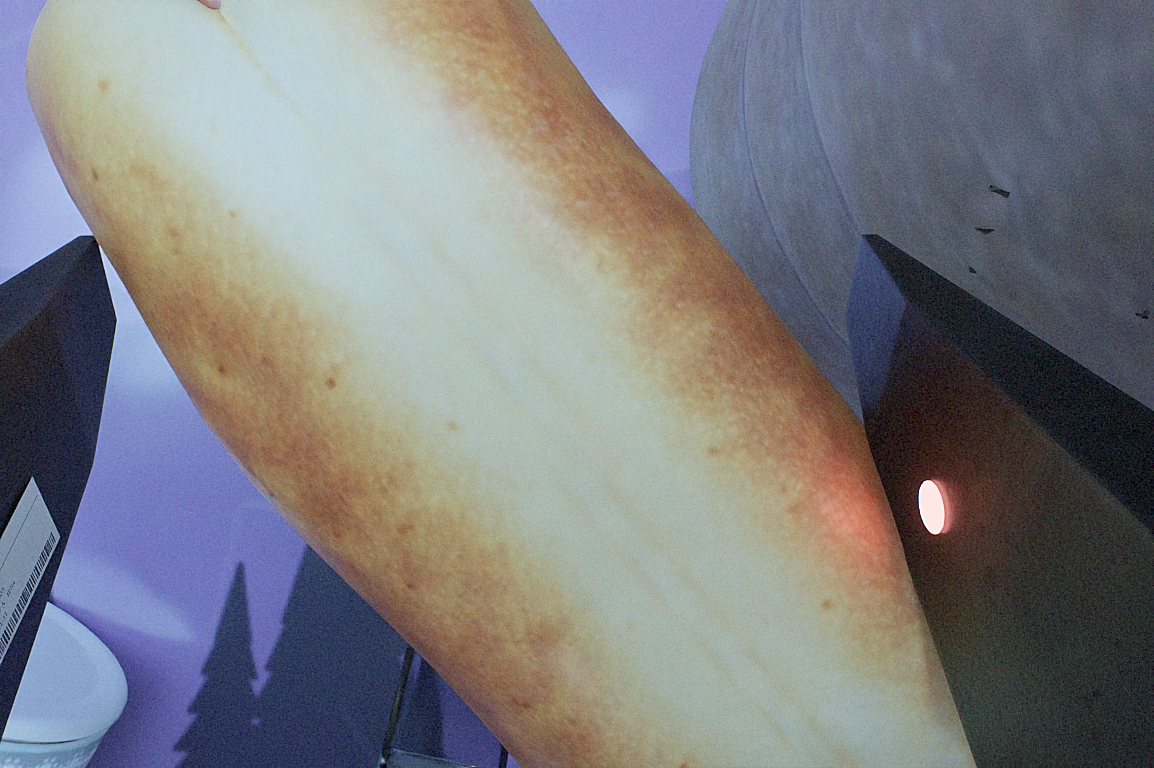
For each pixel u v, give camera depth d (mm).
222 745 388
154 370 385
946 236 192
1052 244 153
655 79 391
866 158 214
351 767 390
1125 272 139
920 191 192
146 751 387
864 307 125
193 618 387
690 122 392
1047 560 95
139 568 386
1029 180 148
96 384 120
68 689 340
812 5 232
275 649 388
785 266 317
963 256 190
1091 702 91
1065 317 168
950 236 190
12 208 382
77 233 383
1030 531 96
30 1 382
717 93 356
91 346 119
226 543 387
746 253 350
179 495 386
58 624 373
